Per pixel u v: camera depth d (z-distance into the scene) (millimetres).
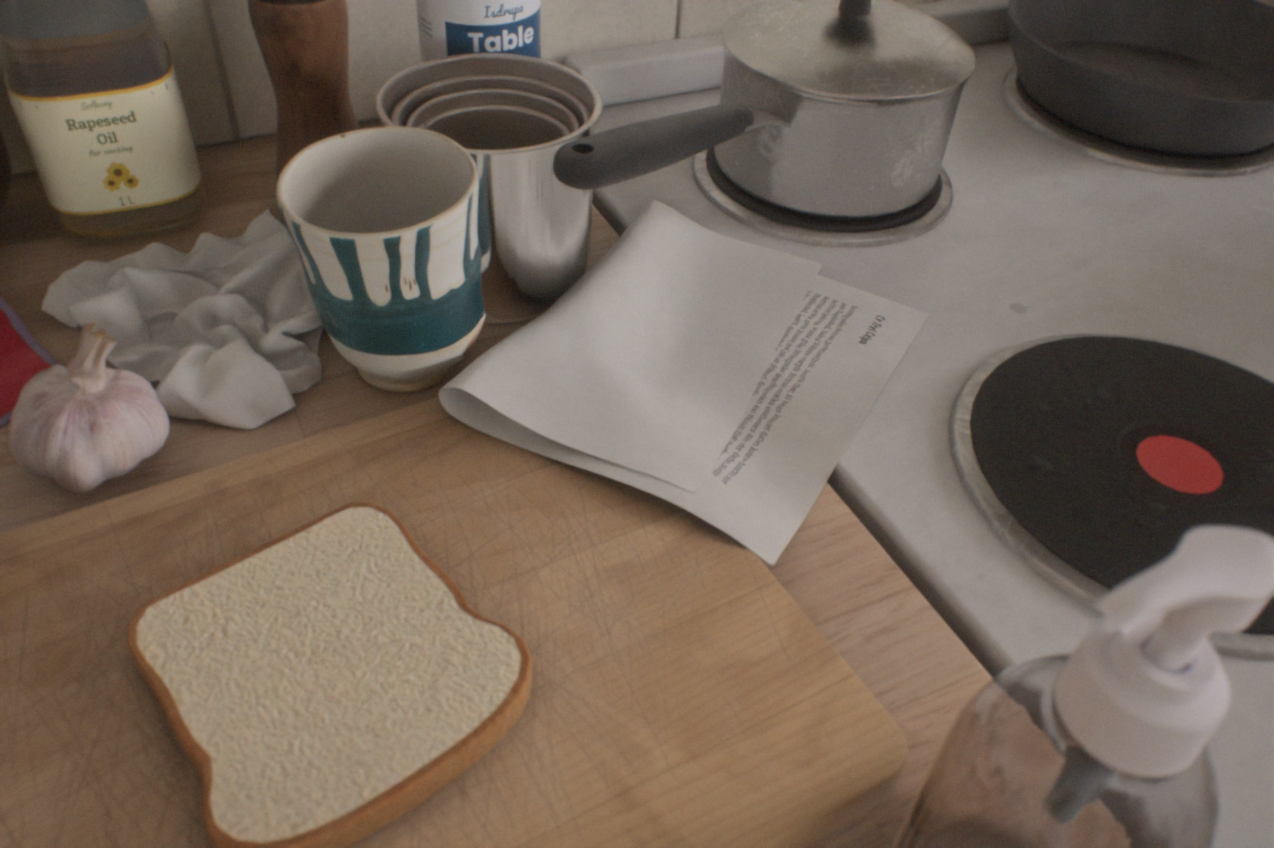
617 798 308
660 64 685
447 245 406
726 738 325
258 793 290
